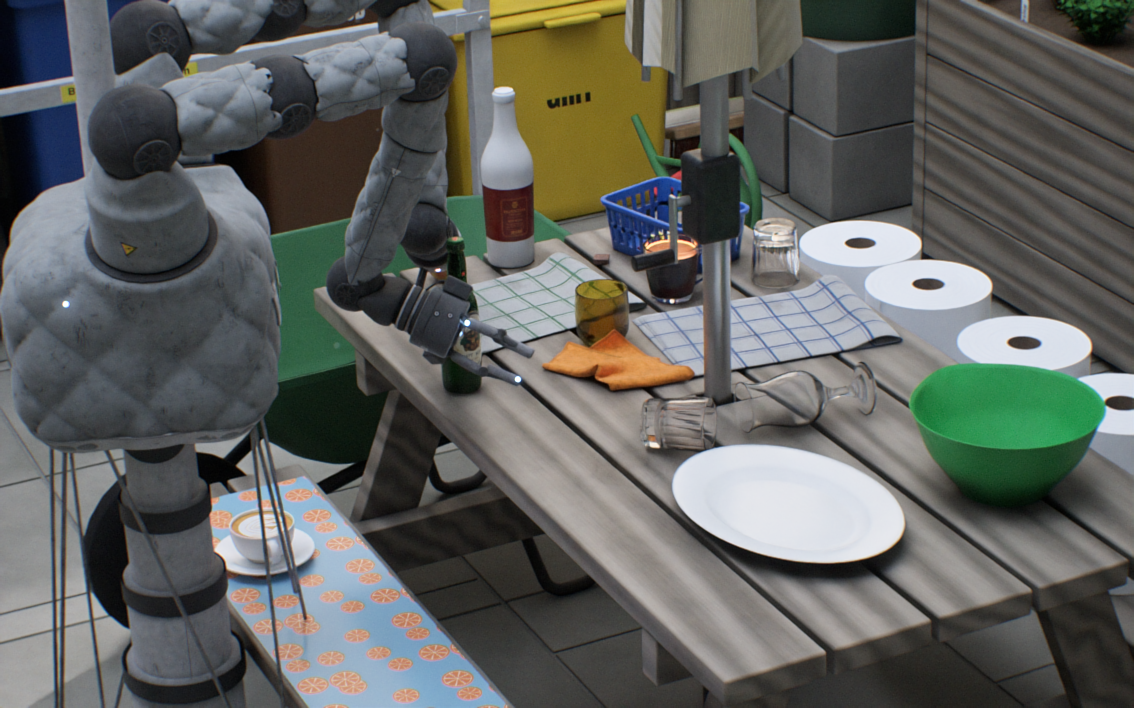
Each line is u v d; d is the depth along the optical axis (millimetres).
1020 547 3106
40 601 4551
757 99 6301
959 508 3204
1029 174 5397
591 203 6188
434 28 3163
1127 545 3099
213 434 3222
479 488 4898
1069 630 3252
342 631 3552
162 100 3002
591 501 3260
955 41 5537
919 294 3925
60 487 4964
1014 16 5541
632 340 3717
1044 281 5419
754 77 3247
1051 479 3155
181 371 3169
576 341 3721
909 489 3258
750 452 3317
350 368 4058
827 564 3086
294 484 3971
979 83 5486
